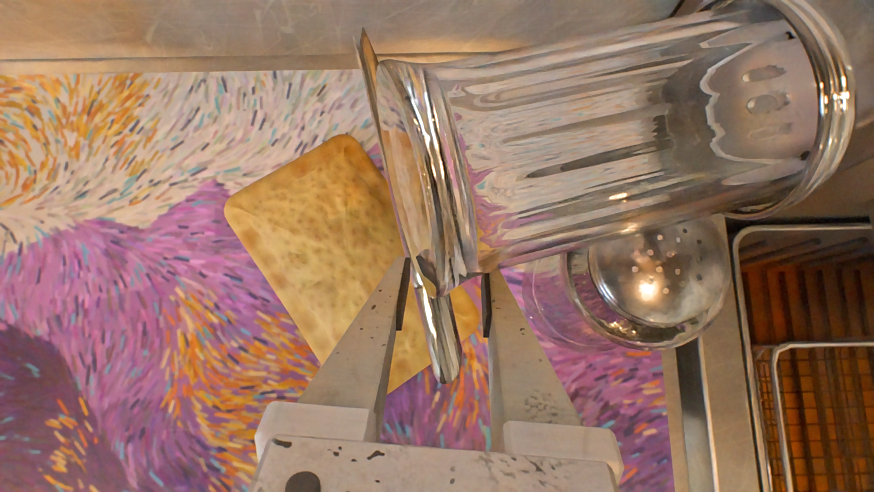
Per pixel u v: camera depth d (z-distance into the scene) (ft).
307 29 1.243
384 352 0.494
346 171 1.232
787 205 0.597
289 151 1.301
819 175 0.576
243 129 1.310
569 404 0.444
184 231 1.263
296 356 1.212
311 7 1.166
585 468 0.337
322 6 1.163
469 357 1.215
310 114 1.319
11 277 1.239
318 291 1.142
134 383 1.198
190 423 1.184
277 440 0.344
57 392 1.193
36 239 1.256
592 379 1.208
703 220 0.856
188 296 1.235
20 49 1.296
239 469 1.167
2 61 1.343
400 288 0.615
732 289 1.254
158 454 1.171
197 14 1.181
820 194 1.102
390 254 1.170
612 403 1.199
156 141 1.303
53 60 1.345
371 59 0.724
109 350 1.211
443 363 0.752
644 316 0.832
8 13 1.163
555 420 0.426
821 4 0.839
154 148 1.300
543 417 0.429
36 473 1.162
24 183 1.281
